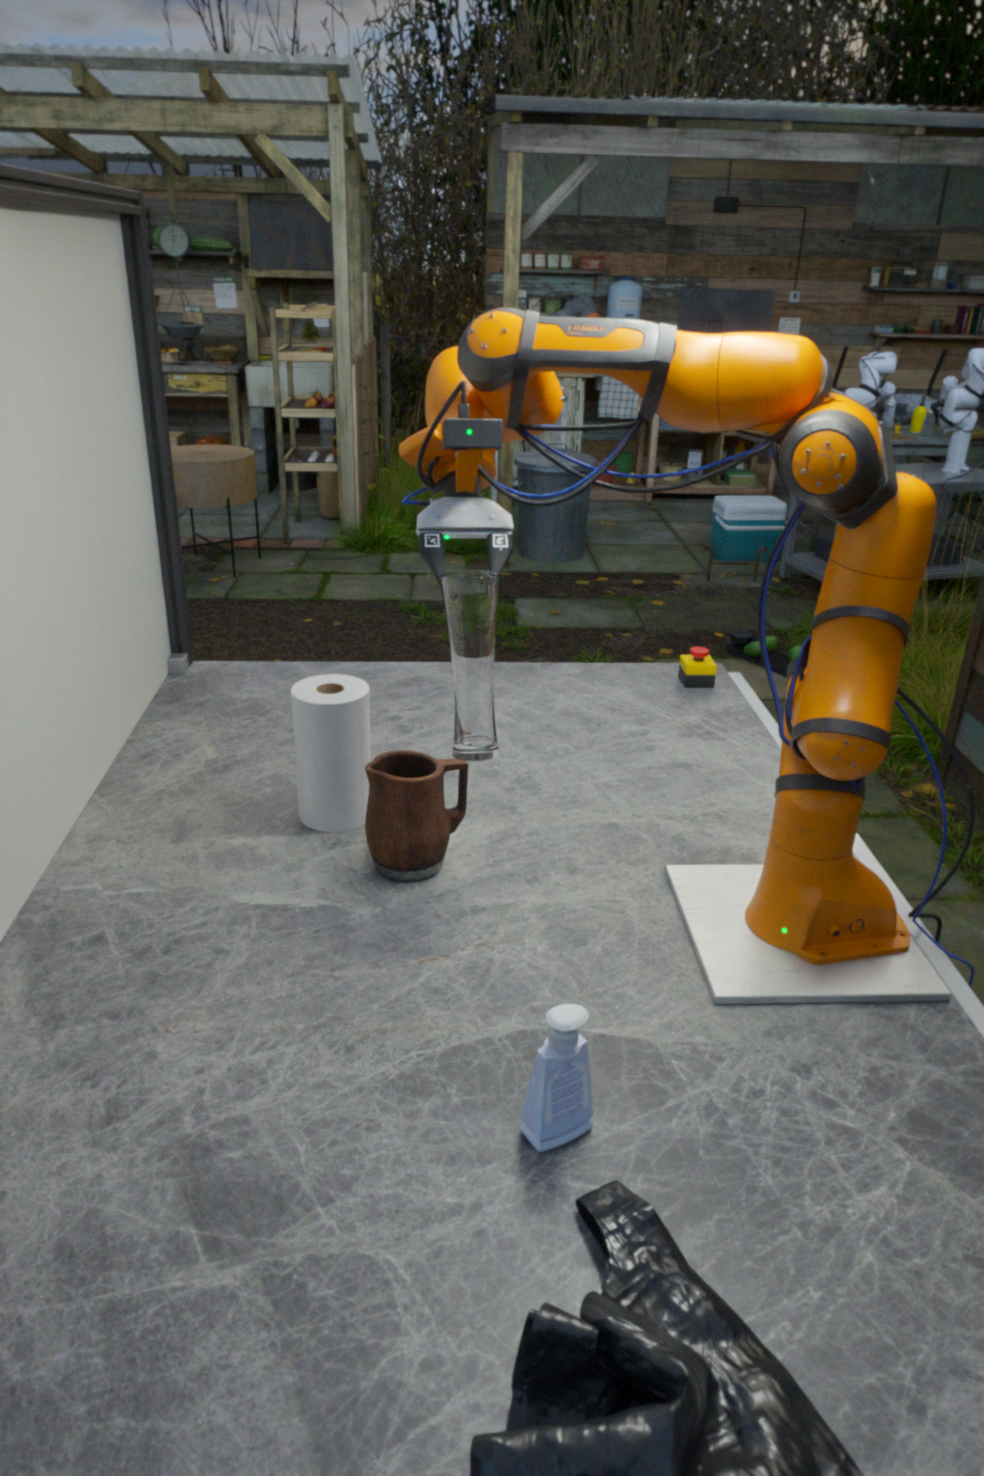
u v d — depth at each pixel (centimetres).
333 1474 79.9
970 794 130.5
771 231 711.5
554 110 456.3
